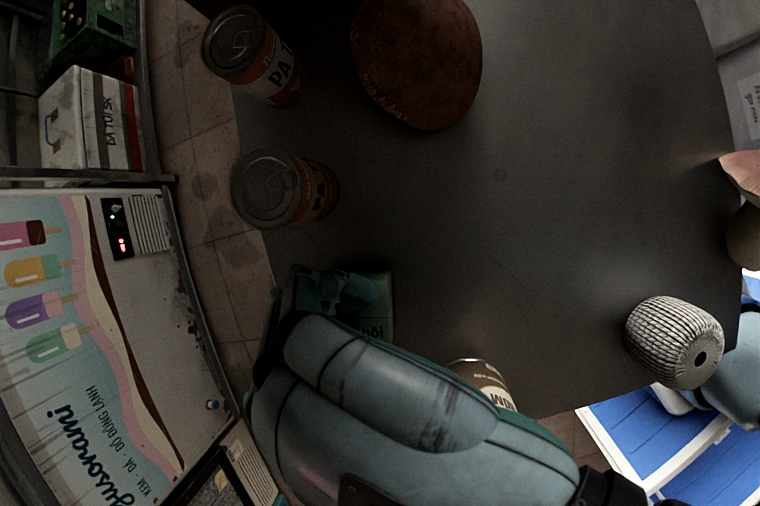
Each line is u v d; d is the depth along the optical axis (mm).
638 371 245
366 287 162
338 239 267
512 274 251
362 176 257
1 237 434
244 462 1079
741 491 357
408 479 71
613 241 234
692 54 196
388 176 254
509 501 60
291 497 1282
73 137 702
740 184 163
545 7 215
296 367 91
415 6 159
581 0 208
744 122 622
